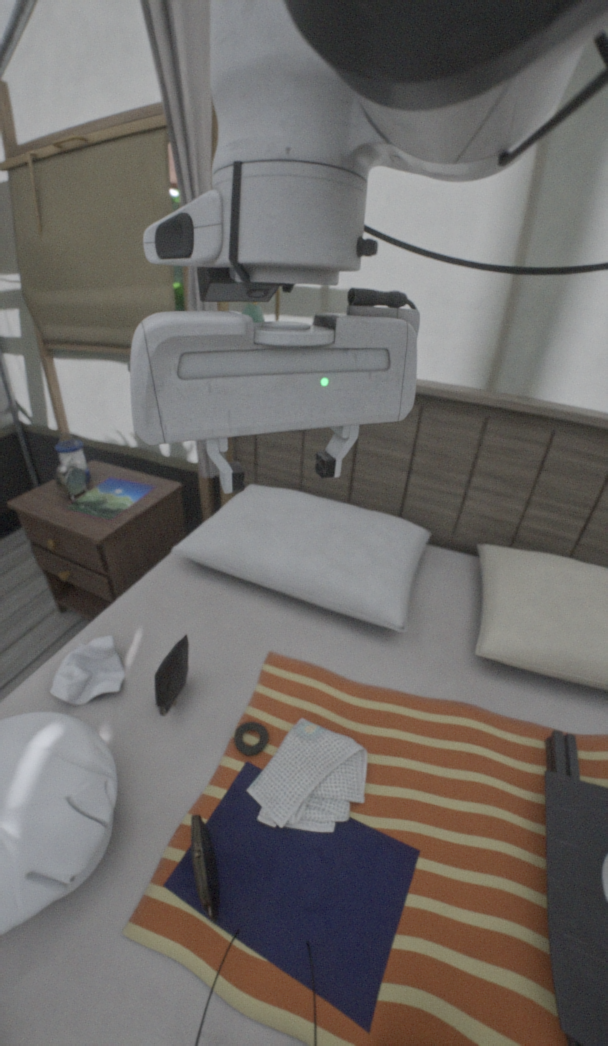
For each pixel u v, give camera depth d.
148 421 0.218
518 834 0.488
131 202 1.054
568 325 0.857
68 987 0.335
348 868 0.459
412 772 0.579
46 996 0.328
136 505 1.263
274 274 0.197
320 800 0.527
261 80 0.145
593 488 0.906
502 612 0.770
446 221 0.859
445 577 1.012
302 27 0.090
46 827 0.357
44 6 0.925
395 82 0.089
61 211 1.146
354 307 0.245
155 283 1.149
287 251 0.180
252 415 0.242
